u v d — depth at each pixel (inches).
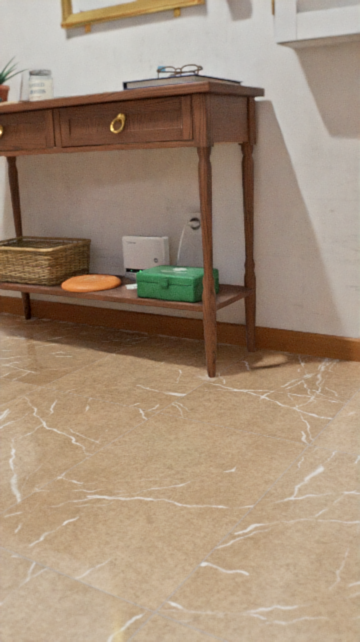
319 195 72.71
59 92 89.12
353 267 72.63
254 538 42.03
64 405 65.82
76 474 51.57
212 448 55.00
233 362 76.45
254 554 40.36
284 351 79.41
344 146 69.80
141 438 57.53
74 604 36.49
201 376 72.32
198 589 37.34
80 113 72.16
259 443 55.49
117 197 88.14
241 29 72.75
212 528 43.39
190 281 70.68
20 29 90.14
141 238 82.66
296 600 35.98
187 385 69.80
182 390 68.44
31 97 85.26
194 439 56.86
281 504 45.88
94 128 71.91
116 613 35.64
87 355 81.59
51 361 79.88
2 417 63.44
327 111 69.84
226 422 60.03
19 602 36.81
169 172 82.68
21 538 43.13
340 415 60.29
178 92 63.89
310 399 64.41
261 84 73.13
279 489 47.91
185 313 86.75
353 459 51.83
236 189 78.14
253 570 38.81
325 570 38.43
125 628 34.45
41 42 88.68
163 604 36.21
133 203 86.93
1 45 92.78
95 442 57.14
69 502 47.44
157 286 73.27
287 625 34.09
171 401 65.62
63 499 47.89
